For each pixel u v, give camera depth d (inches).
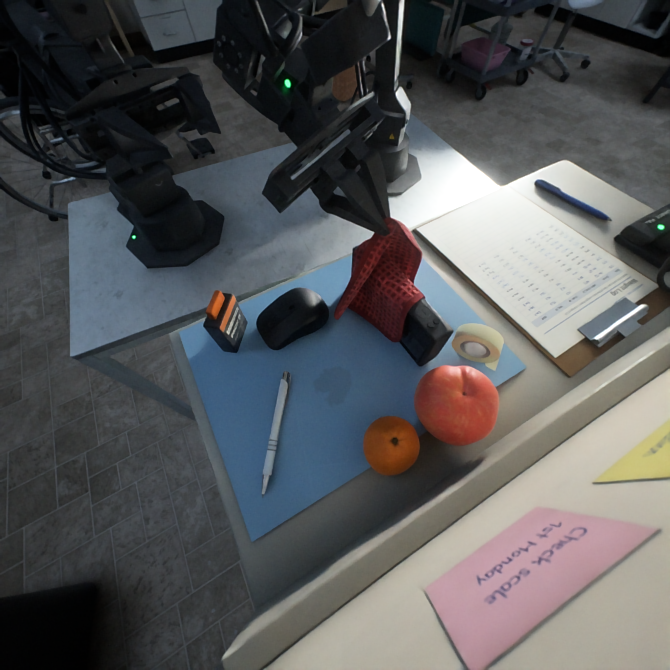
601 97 92.67
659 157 77.07
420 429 13.55
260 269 24.30
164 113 14.42
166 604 36.50
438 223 19.95
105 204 28.97
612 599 3.36
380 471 11.67
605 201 20.84
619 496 5.12
